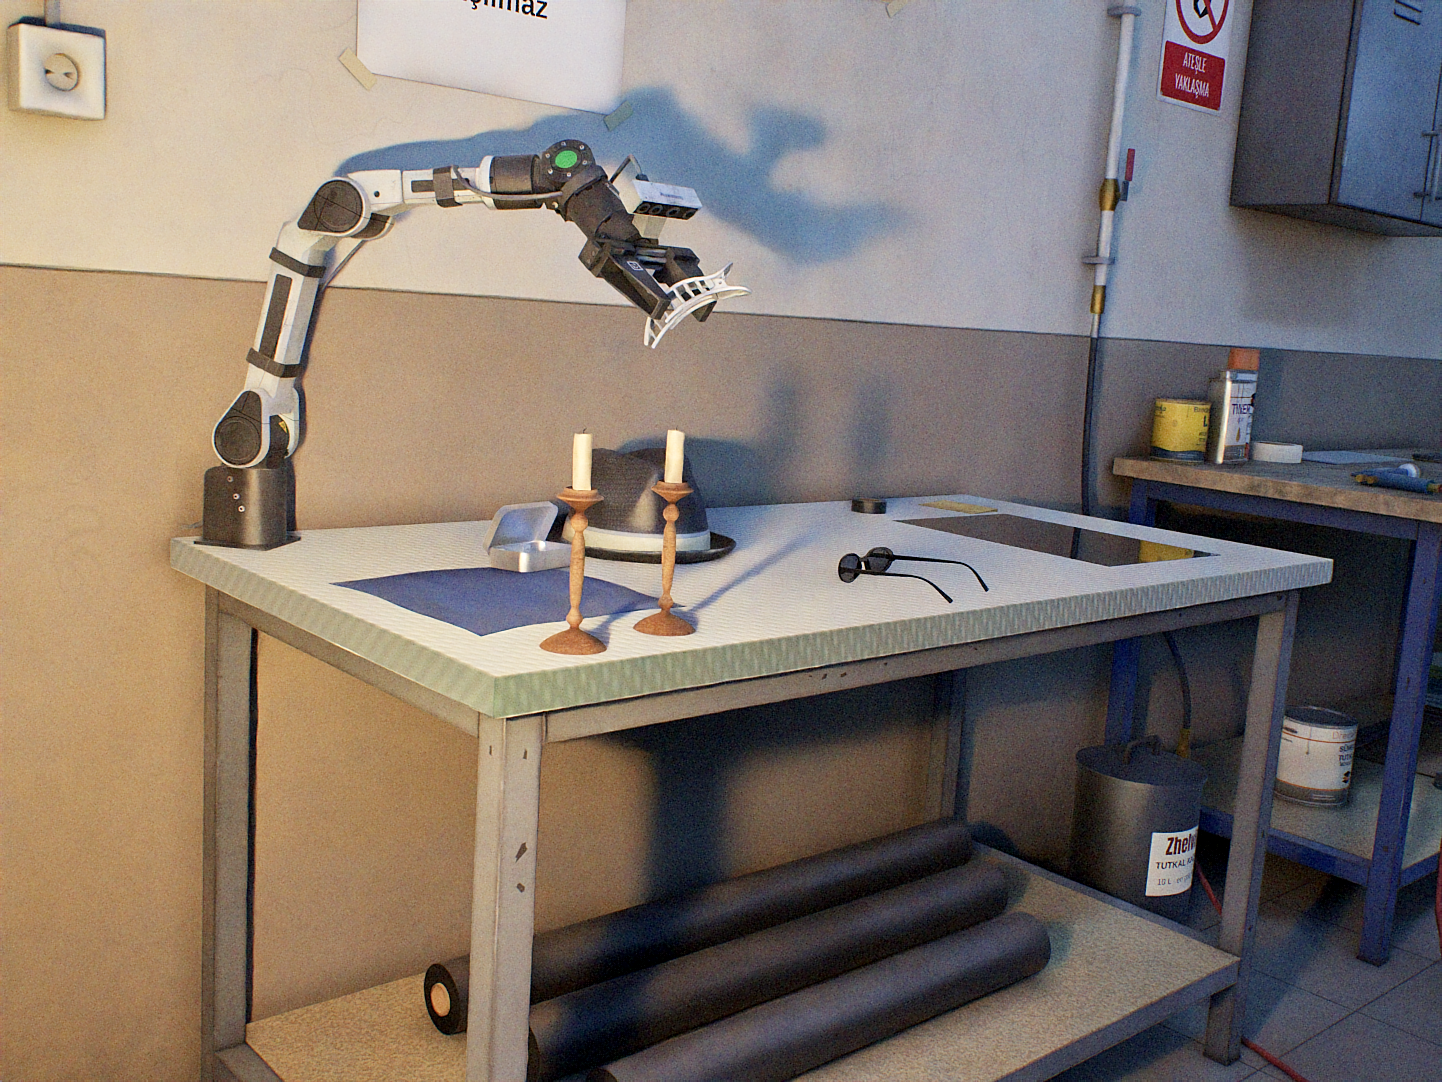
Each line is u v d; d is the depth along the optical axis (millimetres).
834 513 2239
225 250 1657
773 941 1927
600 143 1978
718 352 2183
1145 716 3190
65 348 1558
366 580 1483
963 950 1942
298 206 1706
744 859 2402
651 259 1483
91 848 1665
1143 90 2805
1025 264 2646
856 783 2563
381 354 1809
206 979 1727
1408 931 2771
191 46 1595
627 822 2213
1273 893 2918
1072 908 2321
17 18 1475
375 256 1782
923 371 2505
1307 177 2946
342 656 1410
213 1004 1715
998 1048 1853
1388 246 3609
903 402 2483
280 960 1852
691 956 1860
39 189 1515
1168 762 2675
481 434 1926
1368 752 3330
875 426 2445
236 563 1531
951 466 2598
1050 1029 1913
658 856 2269
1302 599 3607
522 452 1974
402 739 1921
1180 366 3054
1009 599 1621
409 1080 1685
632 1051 1785
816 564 1766
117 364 1597
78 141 1533
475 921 1247
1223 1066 2205
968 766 2780
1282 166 2984
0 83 1474
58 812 1633
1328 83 2902
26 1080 1658
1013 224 2604
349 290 1767
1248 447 3043
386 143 1768
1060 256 2713
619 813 2199
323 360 1759
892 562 1818
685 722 2261
